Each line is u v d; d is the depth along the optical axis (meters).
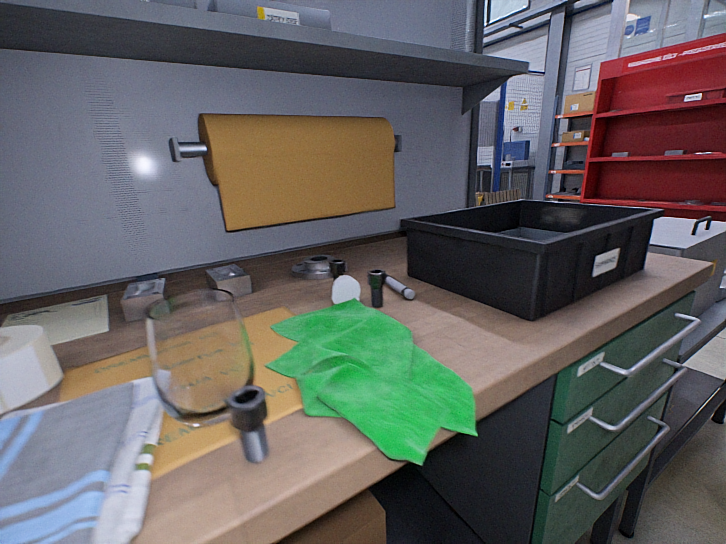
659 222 1.064
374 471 0.302
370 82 0.890
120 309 0.623
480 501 0.687
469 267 0.573
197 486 0.267
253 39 0.555
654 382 0.691
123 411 0.327
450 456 0.740
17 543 0.218
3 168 0.571
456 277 0.603
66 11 0.427
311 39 0.586
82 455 0.284
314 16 0.603
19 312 0.633
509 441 0.587
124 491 0.251
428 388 0.361
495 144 5.157
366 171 0.775
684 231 0.938
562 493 0.567
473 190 1.161
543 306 0.498
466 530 0.894
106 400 0.343
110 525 0.229
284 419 0.333
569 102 4.863
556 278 0.503
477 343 0.449
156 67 0.644
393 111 0.947
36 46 0.535
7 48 0.537
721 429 1.405
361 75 0.827
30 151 0.583
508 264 0.509
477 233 0.534
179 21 0.486
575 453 0.554
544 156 5.500
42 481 0.262
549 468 0.532
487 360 0.411
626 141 2.666
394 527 0.910
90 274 0.679
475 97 1.006
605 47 4.693
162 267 0.732
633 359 0.589
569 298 0.541
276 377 0.399
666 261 0.728
